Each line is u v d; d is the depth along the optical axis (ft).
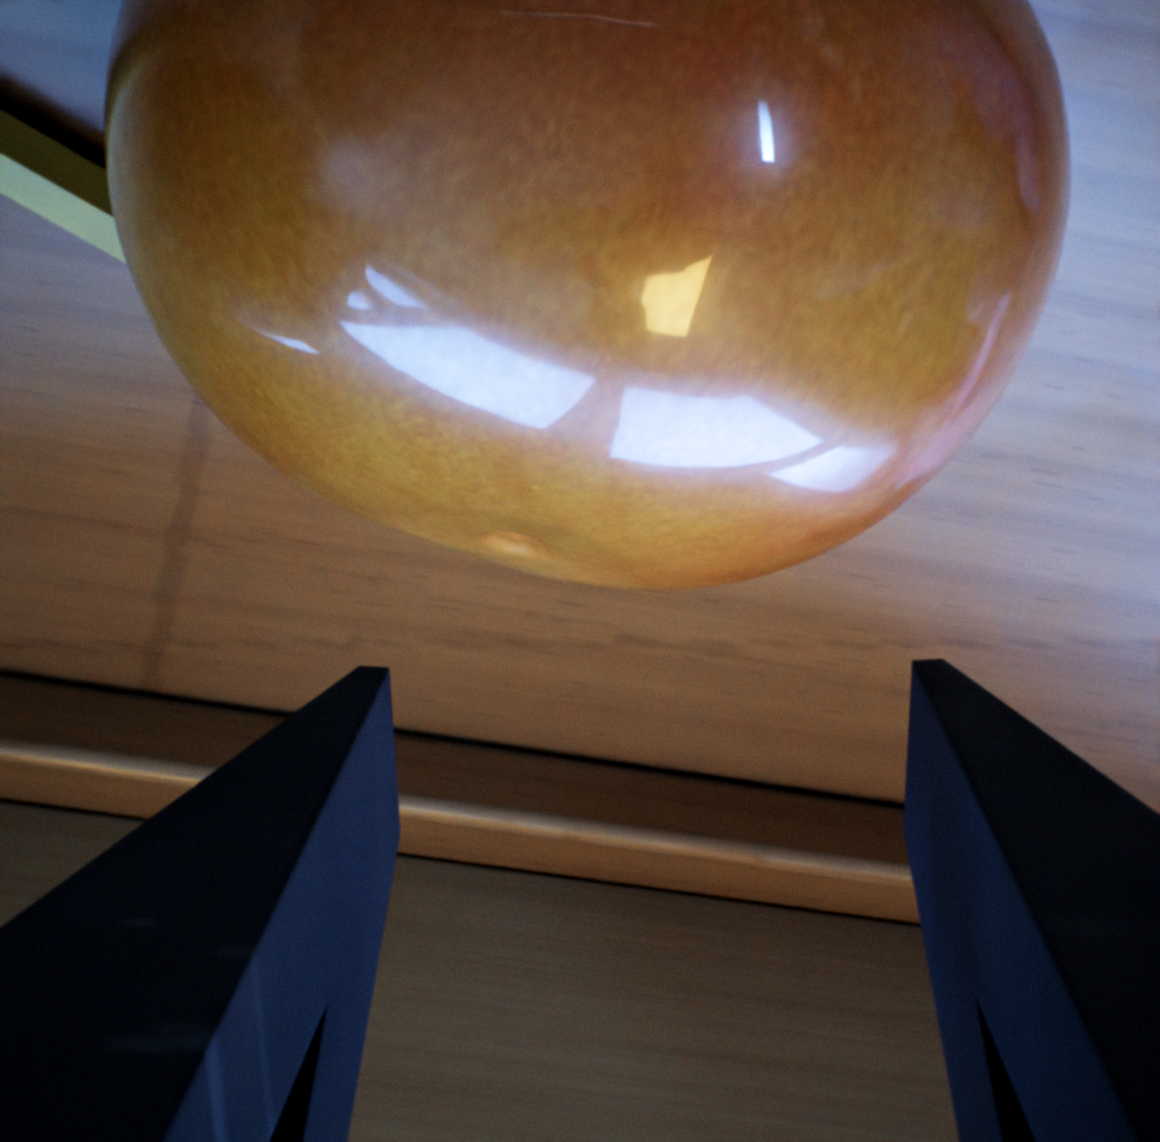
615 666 1.134
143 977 0.385
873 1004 1.163
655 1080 1.104
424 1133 1.056
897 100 0.715
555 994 1.117
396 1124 1.054
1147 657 1.155
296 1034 0.421
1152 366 1.043
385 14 0.708
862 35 0.711
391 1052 1.075
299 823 0.427
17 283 0.975
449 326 0.718
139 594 1.085
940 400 0.762
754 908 1.178
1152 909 0.395
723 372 0.721
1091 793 0.428
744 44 0.701
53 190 0.921
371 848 0.472
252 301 0.742
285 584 1.087
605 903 1.155
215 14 0.735
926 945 0.477
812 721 1.167
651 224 0.702
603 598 1.106
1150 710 1.179
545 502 0.757
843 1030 1.149
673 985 1.138
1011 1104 0.427
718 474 0.744
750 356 0.720
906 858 1.185
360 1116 1.052
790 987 1.155
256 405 0.769
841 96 0.708
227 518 1.060
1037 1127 0.399
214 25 0.735
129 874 0.412
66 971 0.386
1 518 1.051
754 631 1.126
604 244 0.704
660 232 0.703
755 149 0.702
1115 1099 0.354
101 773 1.094
